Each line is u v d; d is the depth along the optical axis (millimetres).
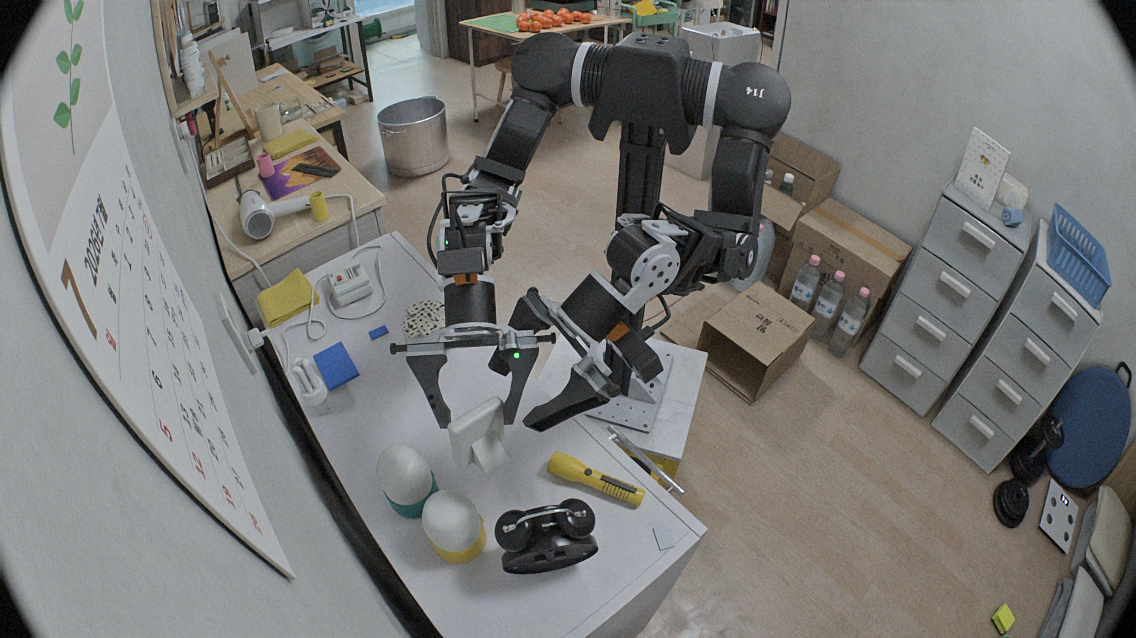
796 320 1745
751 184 655
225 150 1440
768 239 2121
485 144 3085
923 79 1428
